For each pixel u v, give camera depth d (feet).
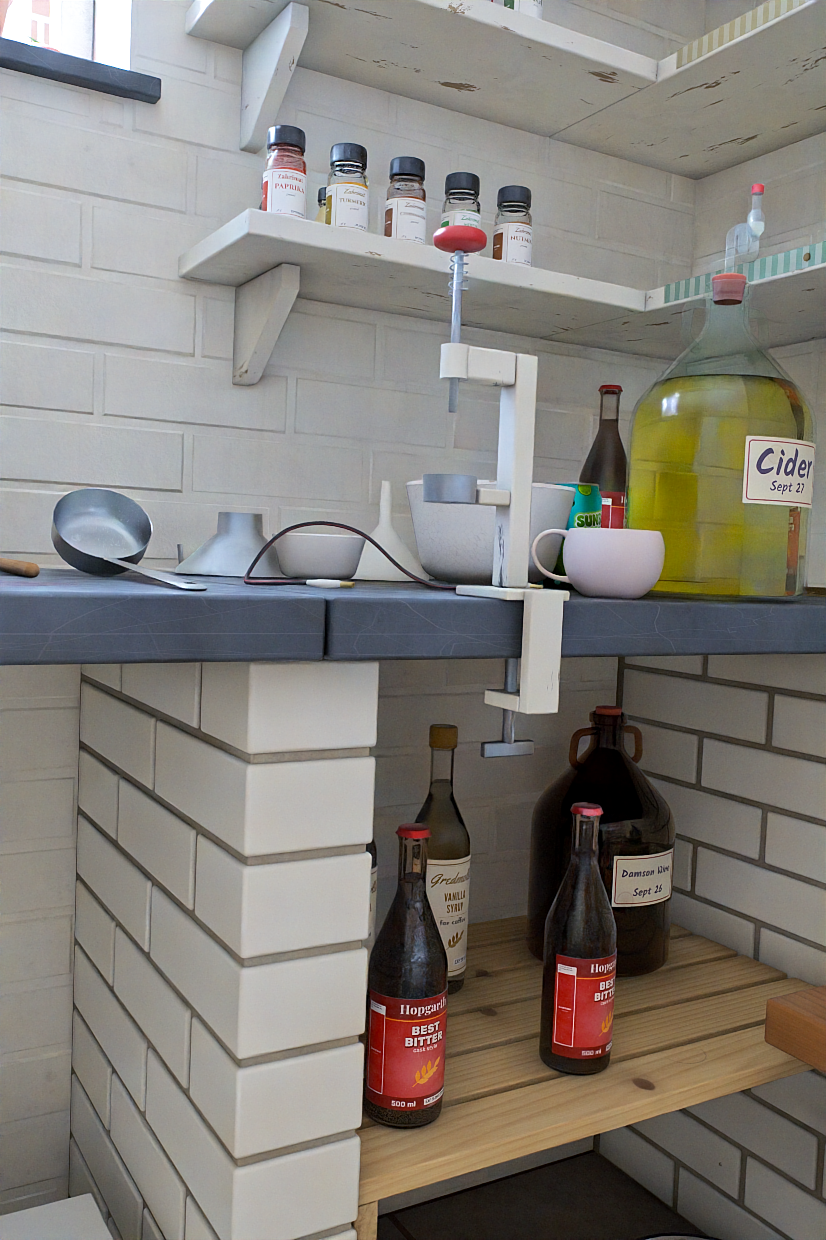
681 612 2.990
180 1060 2.919
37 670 3.903
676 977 4.258
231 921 2.598
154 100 3.931
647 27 5.106
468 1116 3.135
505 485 2.791
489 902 4.991
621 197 5.090
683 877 4.863
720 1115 4.662
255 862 2.555
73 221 3.857
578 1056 3.389
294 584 2.851
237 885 2.565
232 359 4.190
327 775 2.621
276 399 4.291
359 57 4.139
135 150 3.949
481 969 4.258
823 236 4.664
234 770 2.587
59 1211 3.113
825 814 4.205
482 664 4.876
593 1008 3.385
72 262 3.863
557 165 4.893
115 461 3.990
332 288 4.126
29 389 3.823
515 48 4.014
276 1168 2.624
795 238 4.801
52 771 3.960
